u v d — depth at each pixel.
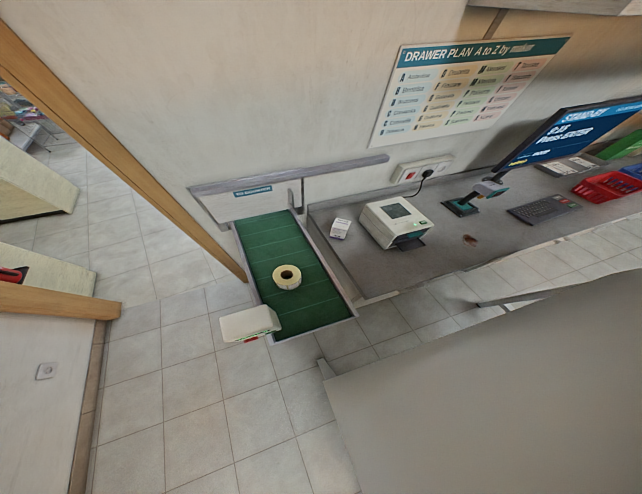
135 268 1.773
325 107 0.562
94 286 1.669
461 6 0.449
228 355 1.361
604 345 0.317
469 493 0.161
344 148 0.715
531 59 0.614
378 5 0.407
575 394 0.232
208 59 0.403
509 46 0.558
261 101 0.500
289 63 0.448
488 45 0.538
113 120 0.445
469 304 1.576
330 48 0.446
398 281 0.766
